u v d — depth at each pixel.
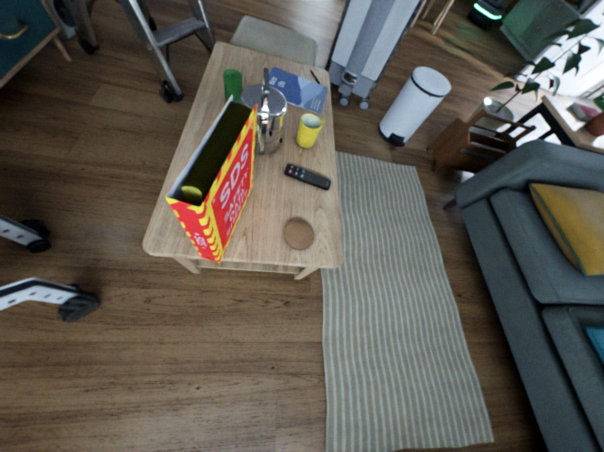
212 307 0.907
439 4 3.635
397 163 1.590
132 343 0.796
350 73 1.471
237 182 0.481
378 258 1.192
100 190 1.009
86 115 1.163
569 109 1.339
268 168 0.758
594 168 0.999
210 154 0.369
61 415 0.680
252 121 0.440
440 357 1.033
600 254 0.810
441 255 1.298
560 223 0.899
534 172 0.998
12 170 0.958
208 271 0.965
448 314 1.138
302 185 0.760
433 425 0.898
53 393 0.696
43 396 0.689
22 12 1.002
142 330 0.819
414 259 1.245
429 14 3.278
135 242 0.947
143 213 1.009
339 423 0.827
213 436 0.739
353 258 1.156
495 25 3.880
